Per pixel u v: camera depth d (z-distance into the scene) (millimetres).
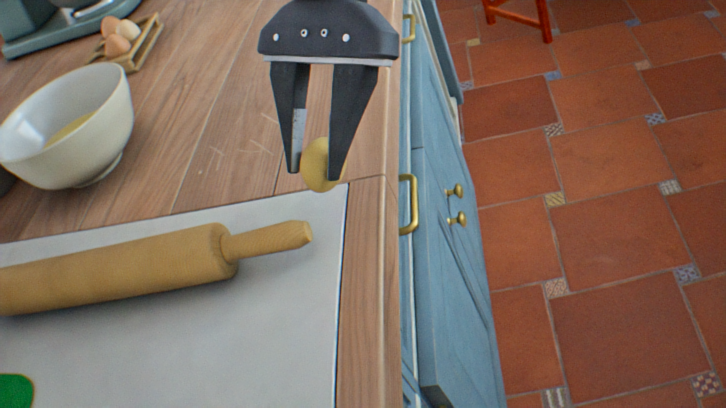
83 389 390
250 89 745
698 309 1372
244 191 580
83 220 578
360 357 405
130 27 888
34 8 1052
